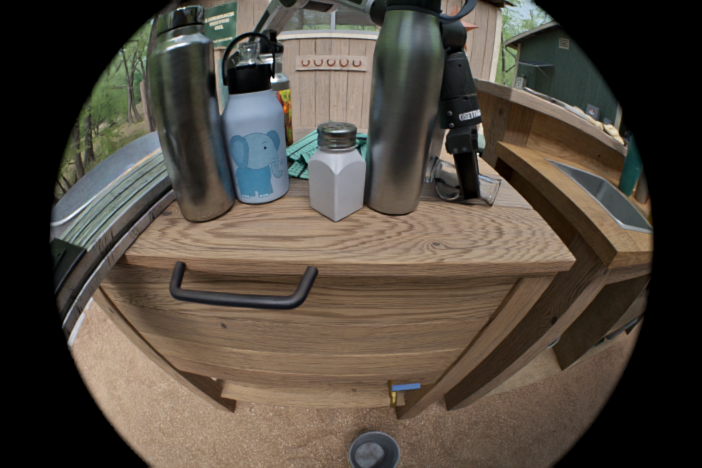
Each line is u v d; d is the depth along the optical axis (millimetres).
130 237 217
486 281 276
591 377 813
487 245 250
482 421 781
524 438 675
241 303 189
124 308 315
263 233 248
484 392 688
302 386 501
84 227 180
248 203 288
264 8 1908
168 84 152
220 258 218
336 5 310
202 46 152
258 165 256
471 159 281
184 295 186
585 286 320
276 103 238
